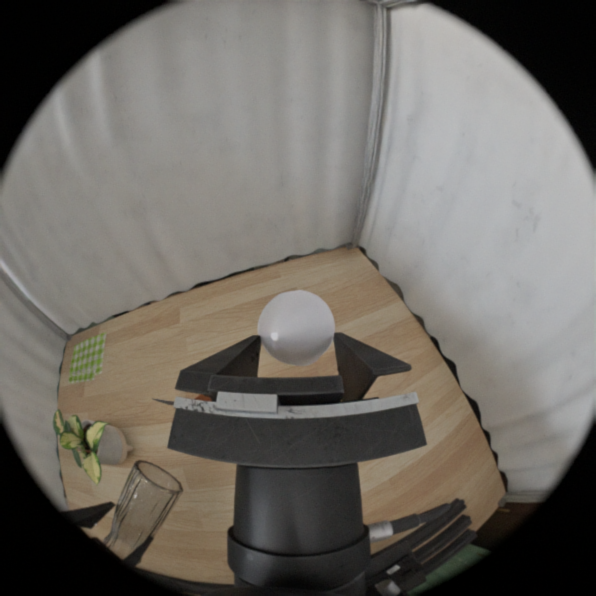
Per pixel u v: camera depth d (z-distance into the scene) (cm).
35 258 20.3
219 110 25.1
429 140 25.3
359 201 52.3
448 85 14.0
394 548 11.7
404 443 5.0
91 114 11.4
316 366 40.9
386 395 35.9
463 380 33.9
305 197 47.8
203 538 15.2
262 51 17.0
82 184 20.2
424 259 40.5
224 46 13.9
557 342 11.5
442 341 40.8
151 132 22.3
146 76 12.5
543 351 14.3
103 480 17.1
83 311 40.8
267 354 42.8
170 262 45.6
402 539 13.9
